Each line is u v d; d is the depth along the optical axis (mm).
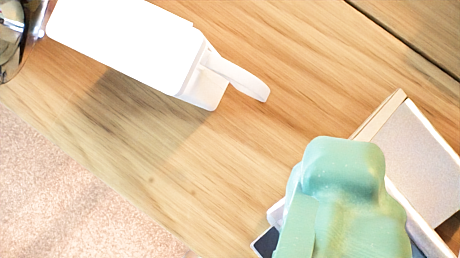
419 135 334
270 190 352
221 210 354
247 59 354
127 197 360
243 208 353
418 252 247
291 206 113
